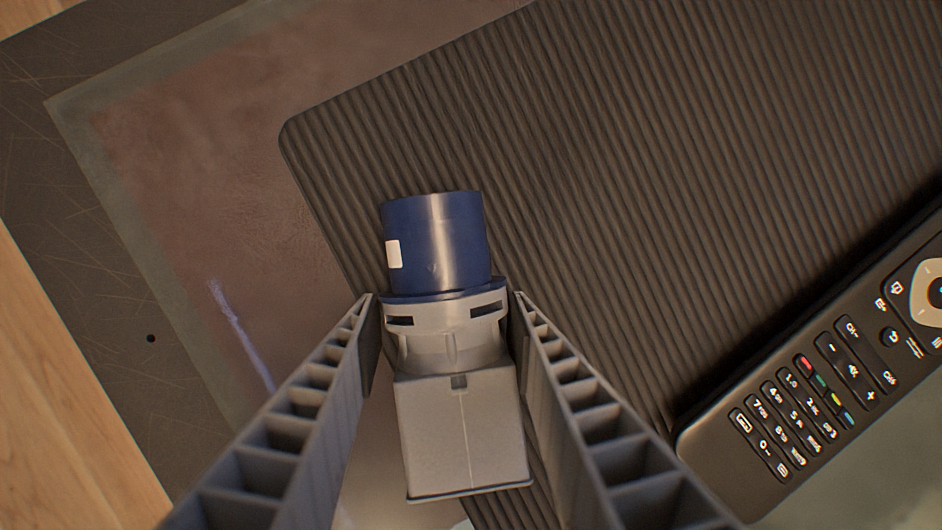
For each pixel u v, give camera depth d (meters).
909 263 0.165
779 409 0.166
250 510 0.071
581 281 0.180
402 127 0.172
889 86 0.183
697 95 0.178
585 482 0.078
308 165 0.171
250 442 0.086
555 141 0.176
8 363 0.789
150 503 0.820
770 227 0.184
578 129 0.176
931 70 0.183
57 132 0.172
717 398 0.167
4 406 0.793
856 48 0.181
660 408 0.186
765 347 0.172
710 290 0.184
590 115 0.176
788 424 0.166
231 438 0.184
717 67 0.178
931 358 0.170
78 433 0.804
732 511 0.169
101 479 0.812
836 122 0.182
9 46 0.169
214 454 0.184
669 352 0.184
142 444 0.182
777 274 0.185
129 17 0.171
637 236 0.180
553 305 0.180
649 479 0.074
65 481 0.808
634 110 0.177
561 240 0.179
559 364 0.109
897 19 0.181
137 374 0.180
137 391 0.180
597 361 0.183
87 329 0.178
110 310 0.178
